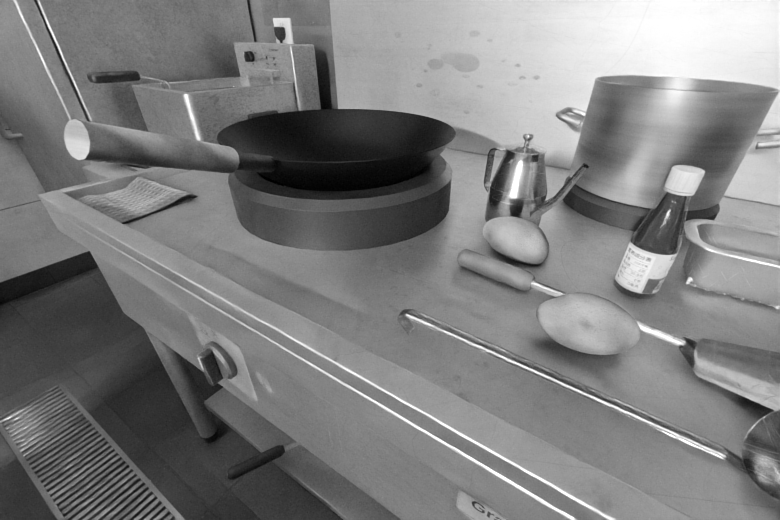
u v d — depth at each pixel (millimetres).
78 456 1059
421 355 358
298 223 509
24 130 1274
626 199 588
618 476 262
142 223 595
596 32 729
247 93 1008
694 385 333
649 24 681
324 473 862
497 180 571
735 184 720
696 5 637
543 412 306
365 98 1098
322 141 759
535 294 447
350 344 339
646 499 229
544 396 320
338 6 1008
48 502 950
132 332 1490
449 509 382
